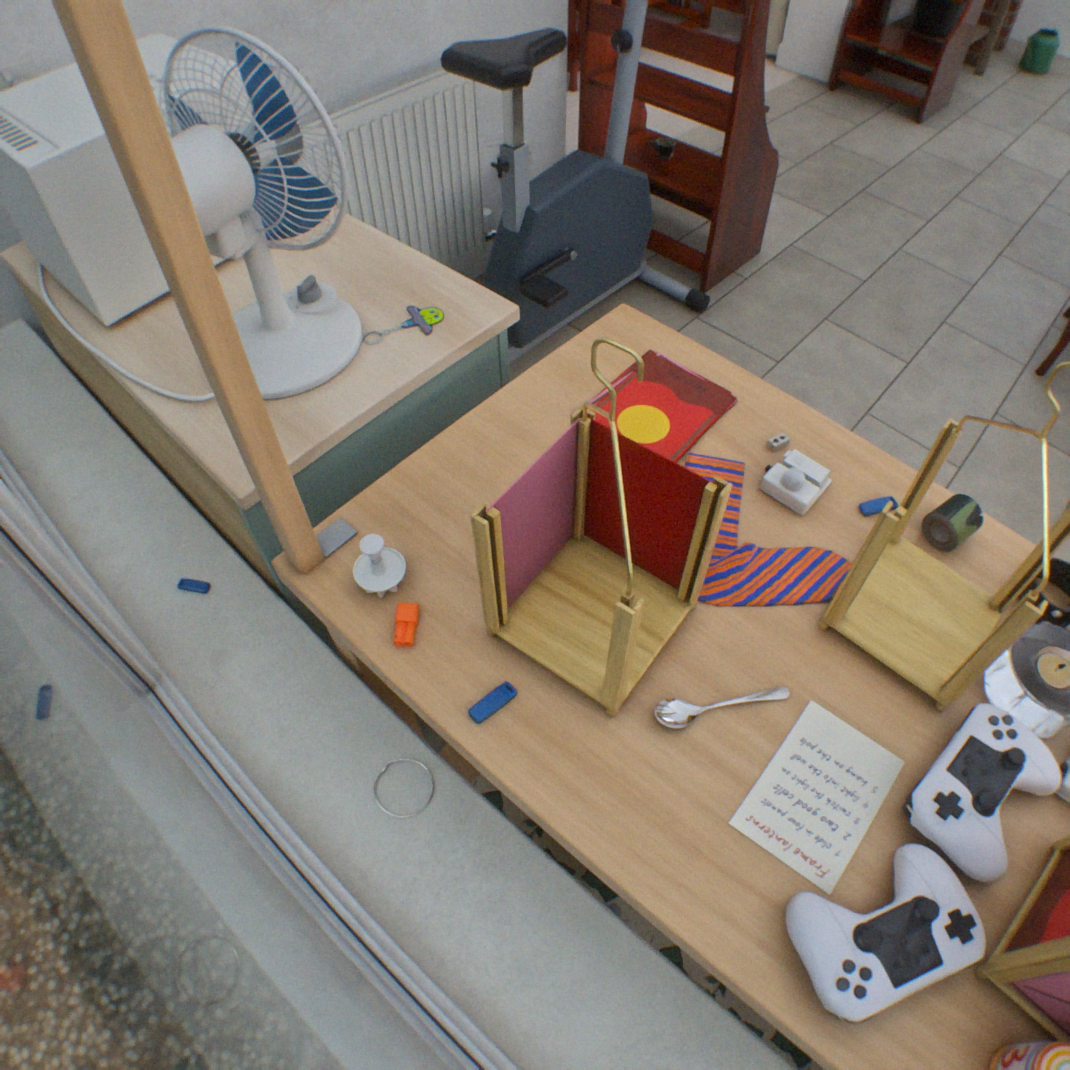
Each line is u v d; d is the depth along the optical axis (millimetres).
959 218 2736
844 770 656
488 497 846
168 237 463
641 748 674
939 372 2175
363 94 1637
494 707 690
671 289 2323
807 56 3495
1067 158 3132
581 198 1862
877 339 2260
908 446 1987
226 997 1198
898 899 554
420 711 706
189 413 902
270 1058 1143
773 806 638
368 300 1032
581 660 706
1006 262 2560
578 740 679
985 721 638
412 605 750
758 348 2219
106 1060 1126
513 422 915
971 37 3147
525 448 890
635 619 552
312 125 1552
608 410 919
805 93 3420
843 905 586
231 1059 1139
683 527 677
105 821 1378
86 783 1422
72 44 368
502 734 682
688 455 879
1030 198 2871
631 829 630
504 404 933
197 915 1280
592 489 726
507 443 894
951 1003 536
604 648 713
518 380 959
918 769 656
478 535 606
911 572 763
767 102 3331
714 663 725
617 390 940
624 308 1050
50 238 923
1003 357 2228
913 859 574
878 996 508
